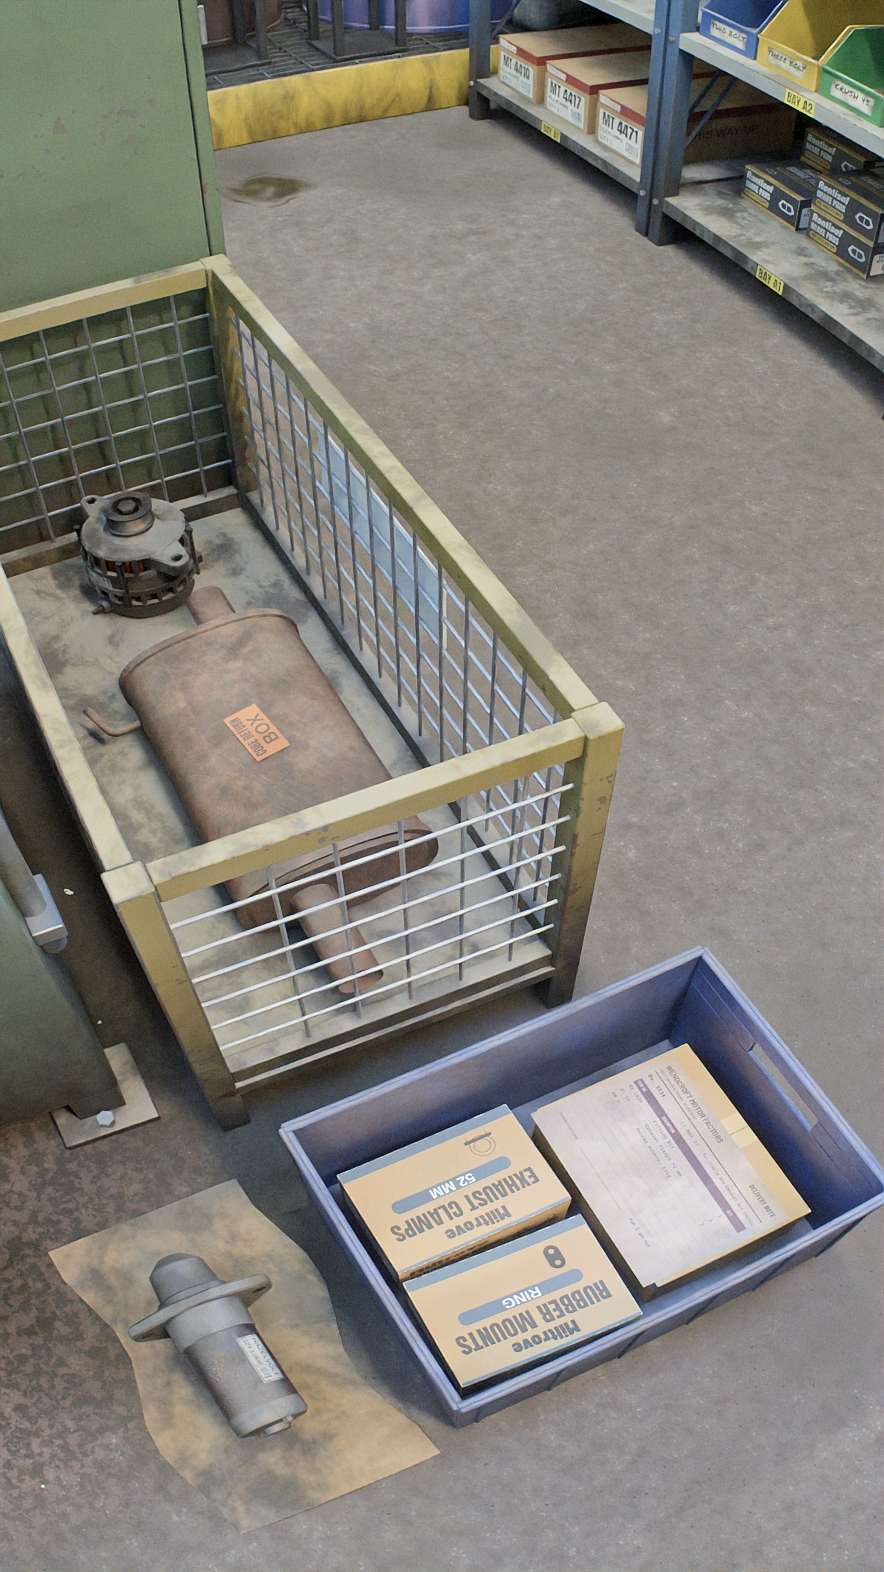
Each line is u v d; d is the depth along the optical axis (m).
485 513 1.902
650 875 1.509
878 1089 1.331
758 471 1.968
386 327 2.221
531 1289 1.118
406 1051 1.371
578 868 1.151
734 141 2.420
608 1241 1.203
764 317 2.254
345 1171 1.246
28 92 1.196
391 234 2.441
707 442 2.012
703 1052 1.294
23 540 1.691
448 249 2.400
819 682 1.695
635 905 1.484
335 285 2.316
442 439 2.014
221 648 1.431
